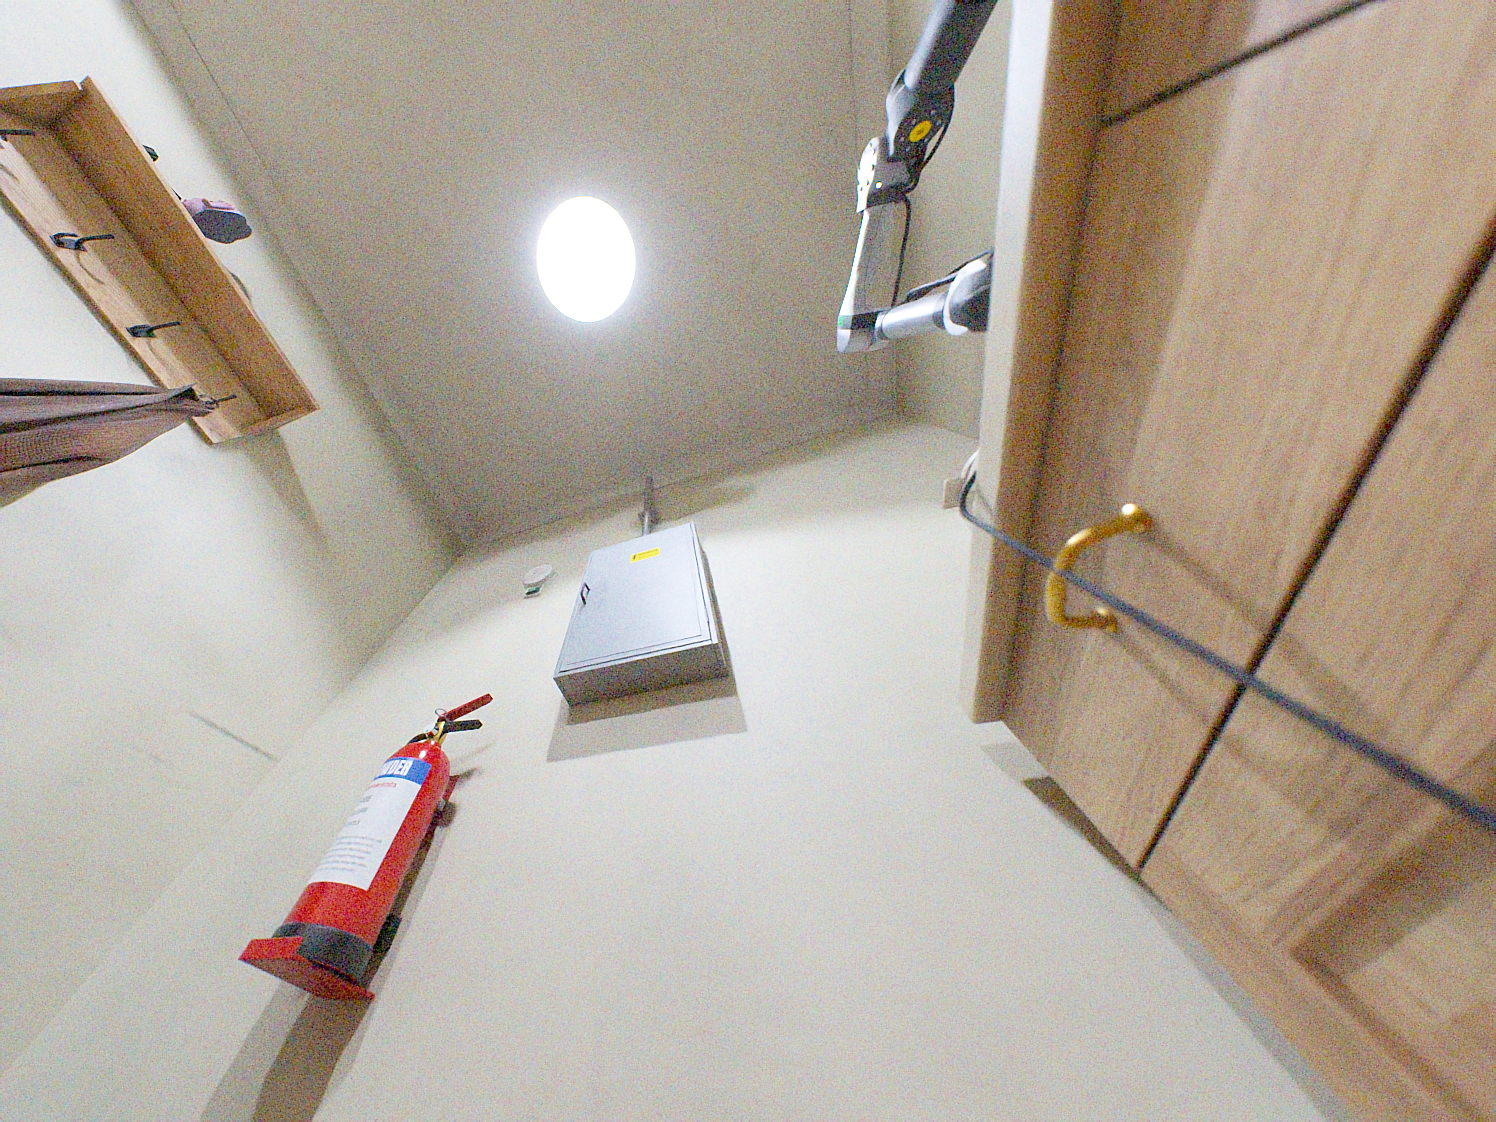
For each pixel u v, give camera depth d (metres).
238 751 1.028
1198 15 0.194
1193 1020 0.331
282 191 1.524
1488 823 0.148
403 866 0.622
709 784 0.638
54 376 0.891
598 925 0.531
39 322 0.890
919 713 0.617
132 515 0.953
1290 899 0.255
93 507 0.896
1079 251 0.274
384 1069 0.483
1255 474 0.218
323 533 1.412
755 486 1.561
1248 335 0.207
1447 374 0.157
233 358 1.226
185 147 1.301
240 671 1.077
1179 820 0.313
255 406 1.281
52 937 0.711
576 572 1.469
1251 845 0.268
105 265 1.012
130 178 1.020
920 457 1.298
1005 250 0.299
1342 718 0.210
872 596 0.857
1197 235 0.215
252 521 1.202
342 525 1.494
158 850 0.856
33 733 0.747
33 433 0.754
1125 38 0.223
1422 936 0.207
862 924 0.446
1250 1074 0.305
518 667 1.090
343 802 0.888
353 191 1.508
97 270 0.994
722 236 1.495
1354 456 0.184
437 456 2.019
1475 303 0.148
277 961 0.486
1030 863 0.440
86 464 0.809
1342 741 0.180
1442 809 0.187
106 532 0.905
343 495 1.532
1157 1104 0.308
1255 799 0.259
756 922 0.478
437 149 1.431
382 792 0.666
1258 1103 0.296
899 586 0.854
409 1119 0.440
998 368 0.334
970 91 0.973
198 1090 0.531
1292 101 0.175
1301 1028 0.268
